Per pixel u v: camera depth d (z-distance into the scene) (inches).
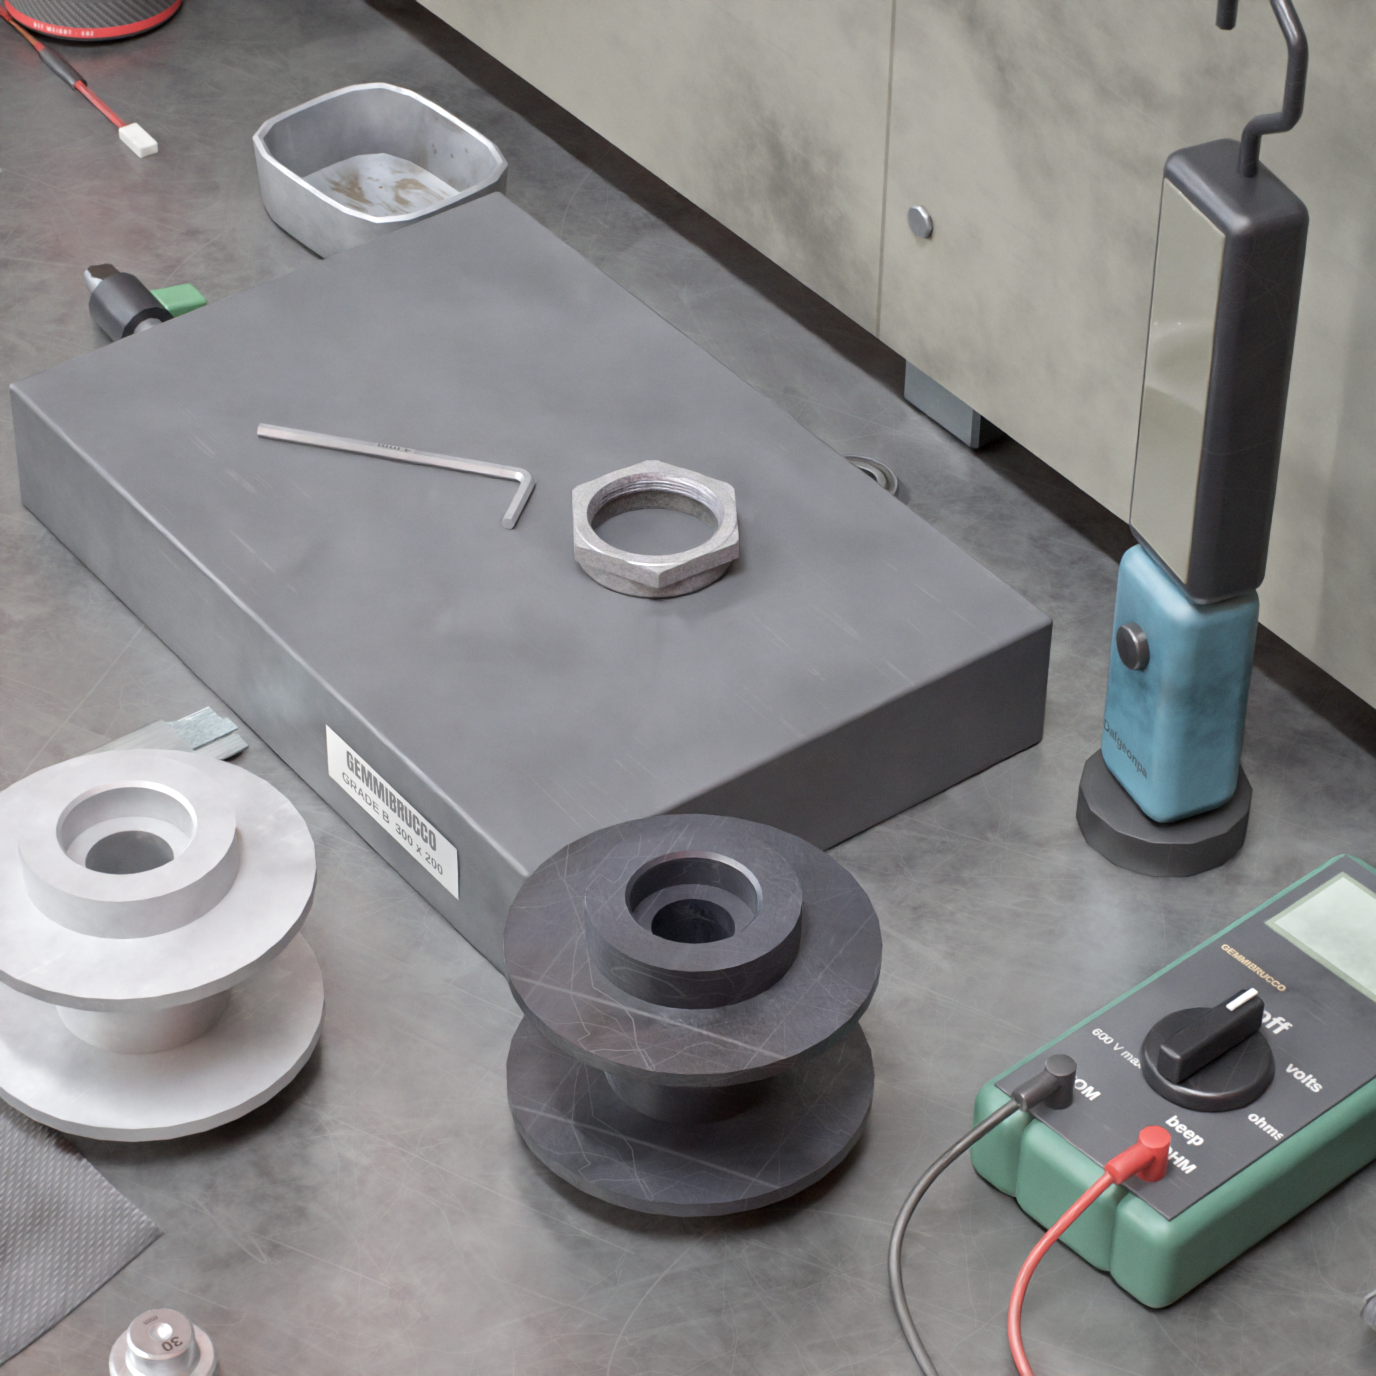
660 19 56.79
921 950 47.98
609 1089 44.94
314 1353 43.05
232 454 51.95
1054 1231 43.06
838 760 48.44
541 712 48.14
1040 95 50.34
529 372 53.42
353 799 49.05
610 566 49.65
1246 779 49.58
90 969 43.52
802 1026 43.07
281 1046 45.49
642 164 58.69
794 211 55.91
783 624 49.47
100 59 63.16
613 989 43.38
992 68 50.94
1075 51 49.42
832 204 55.08
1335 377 47.78
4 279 58.44
